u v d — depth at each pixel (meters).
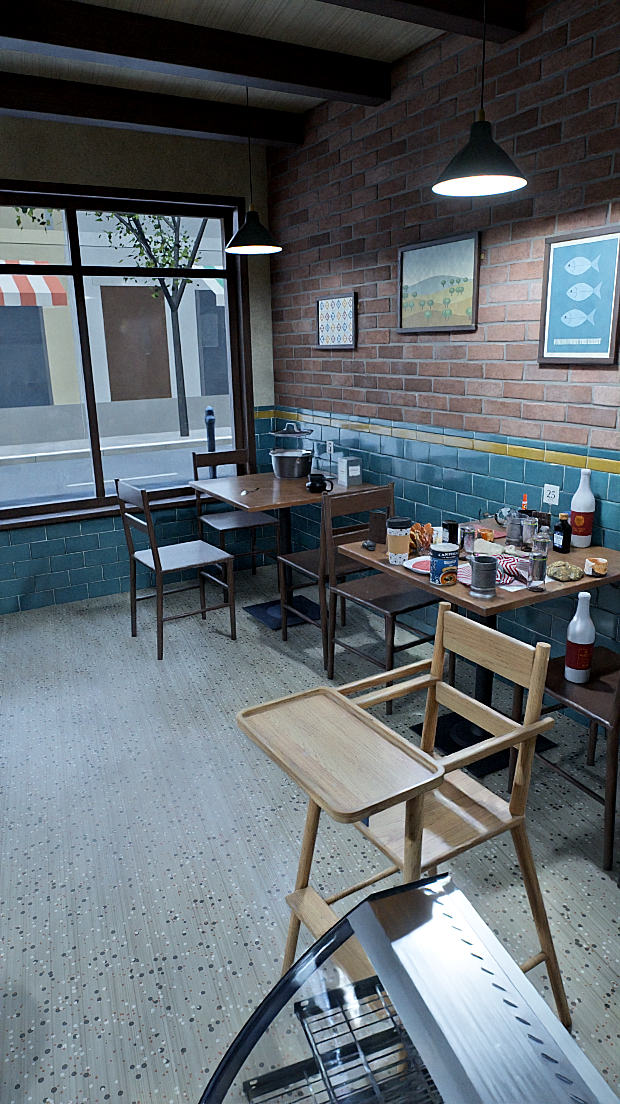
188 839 2.244
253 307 4.499
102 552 4.396
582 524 2.574
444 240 3.057
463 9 2.407
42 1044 1.586
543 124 2.552
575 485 2.684
